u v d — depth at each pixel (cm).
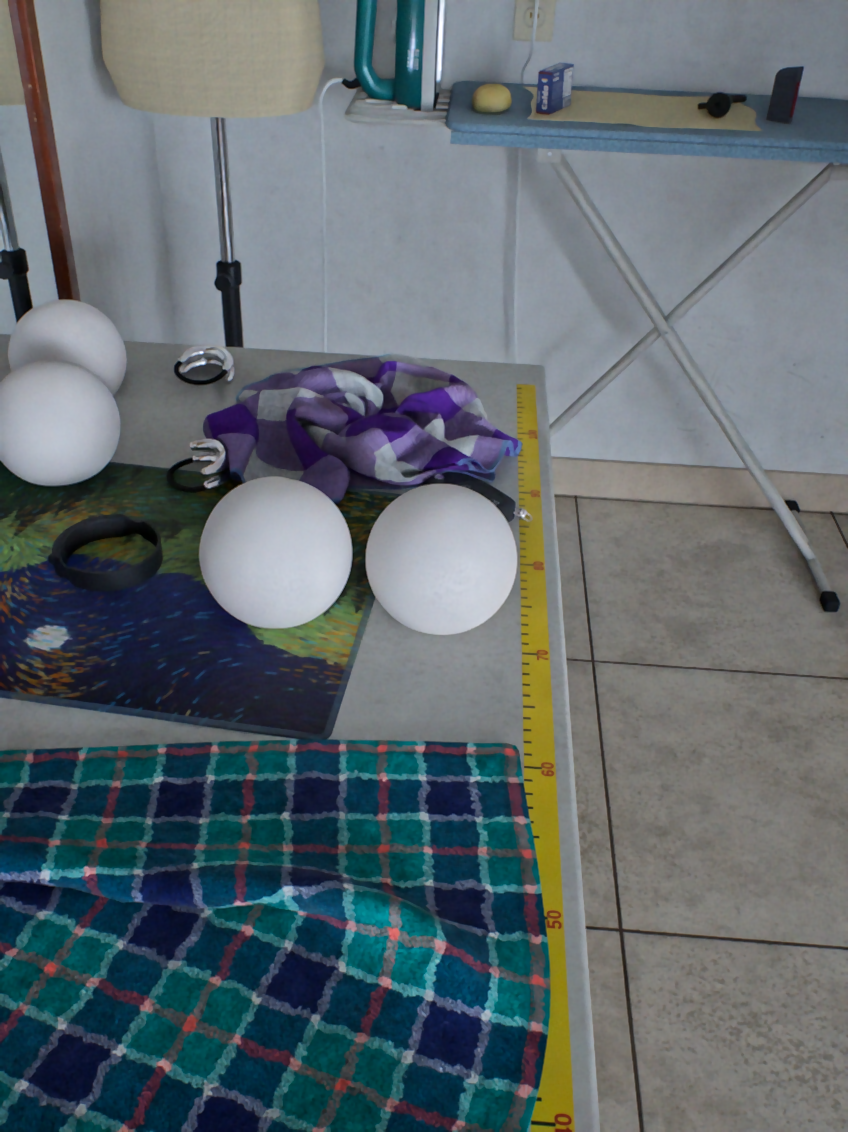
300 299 218.0
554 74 164.3
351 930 49.0
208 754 59.2
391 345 222.4
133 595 71.4
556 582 74.4
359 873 52.7
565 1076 45.0
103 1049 44.9
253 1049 45.1
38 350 88.8
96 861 51.4
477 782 58.1
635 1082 127.4
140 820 55.0
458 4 184.9
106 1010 46.4
